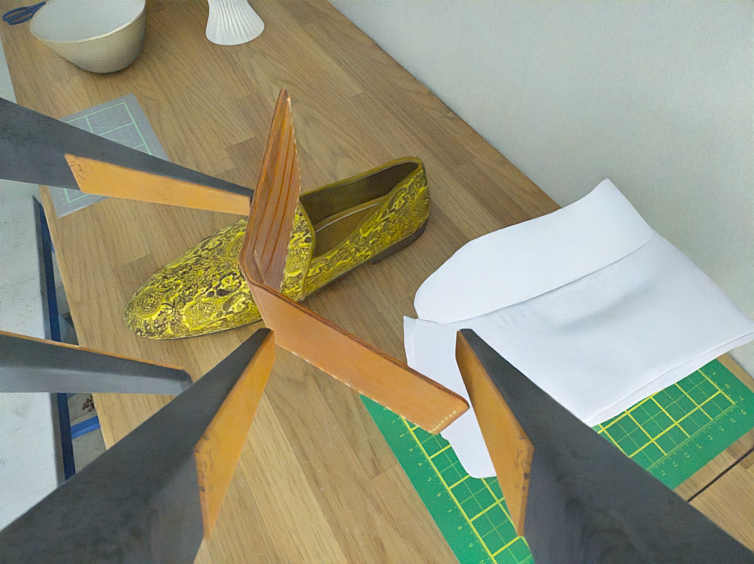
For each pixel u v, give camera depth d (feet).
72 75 2.252
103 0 2.298
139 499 0.217
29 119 0.590
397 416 1.272
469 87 1.852
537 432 0.280
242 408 0.355
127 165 0.584
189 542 0.257
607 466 0.246
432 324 0.984
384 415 1.275
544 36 1.427
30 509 0.209
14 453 1.670
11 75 2.275
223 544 1.124
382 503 1.162
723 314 0.868
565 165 1.589
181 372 0.457
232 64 2.250
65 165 0.593
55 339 2.023
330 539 1.122
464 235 1.619
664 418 1.242
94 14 2.315
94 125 2.015
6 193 3.998
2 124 0.576
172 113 2.056
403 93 2.073
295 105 2.054
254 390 0.393
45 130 0.586
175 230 1.680
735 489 1.148
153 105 2.094
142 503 0.215
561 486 0.234
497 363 0.389
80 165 0.585
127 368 0.448
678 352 0.797
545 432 0.280
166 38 2.405
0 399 1.785
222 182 0.601
